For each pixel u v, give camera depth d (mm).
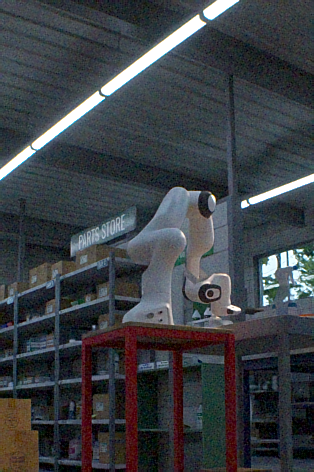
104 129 6512
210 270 5258
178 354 2691
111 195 8460
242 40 4927
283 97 5895
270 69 5183
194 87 5679
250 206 8440
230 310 2869
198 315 5254
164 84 5622
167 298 2437
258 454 9439
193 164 7454
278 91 5253
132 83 5639
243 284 5069
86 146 6963
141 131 6573
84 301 6201
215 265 5212
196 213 2666
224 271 5120
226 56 4892
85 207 8918
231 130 5199
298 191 8355
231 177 5154
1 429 4017
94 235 6898
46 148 6737
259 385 9170
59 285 6421
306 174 6776
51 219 9417
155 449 5655
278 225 9462
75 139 6734
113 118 6271
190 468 5301
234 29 4778
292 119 6298
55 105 5973
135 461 2140
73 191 8286
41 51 5044
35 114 6176
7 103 5898
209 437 4763
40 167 7513
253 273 9830
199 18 3948
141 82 5582
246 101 5938
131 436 2142
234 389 2383
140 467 5545
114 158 7234
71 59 5180
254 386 9261
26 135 6089
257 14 4614
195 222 2747
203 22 3969
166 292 2437
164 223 2520
